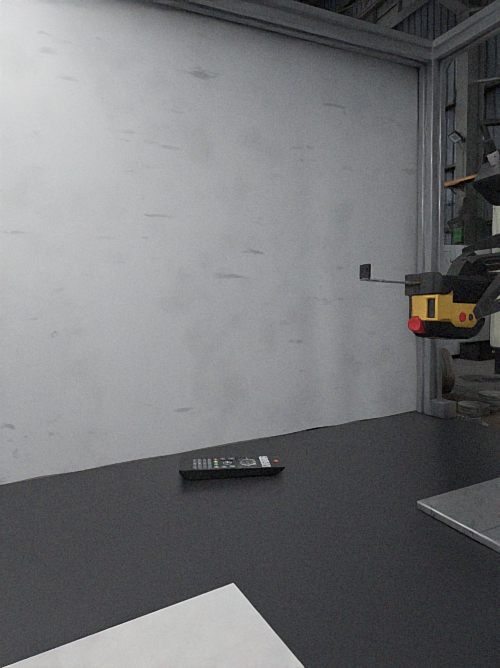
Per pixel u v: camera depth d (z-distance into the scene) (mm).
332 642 376
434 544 516
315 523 569
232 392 878
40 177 710
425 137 1014
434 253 1014
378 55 952
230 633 388
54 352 734
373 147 979
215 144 830
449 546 511
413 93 1018
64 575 475
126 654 368
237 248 861
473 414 3589
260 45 853
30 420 728
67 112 719
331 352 966
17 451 720
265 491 663
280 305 905
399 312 1041
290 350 923
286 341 917
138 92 765
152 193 785
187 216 815
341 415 988
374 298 1007
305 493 654
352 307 986
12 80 687
